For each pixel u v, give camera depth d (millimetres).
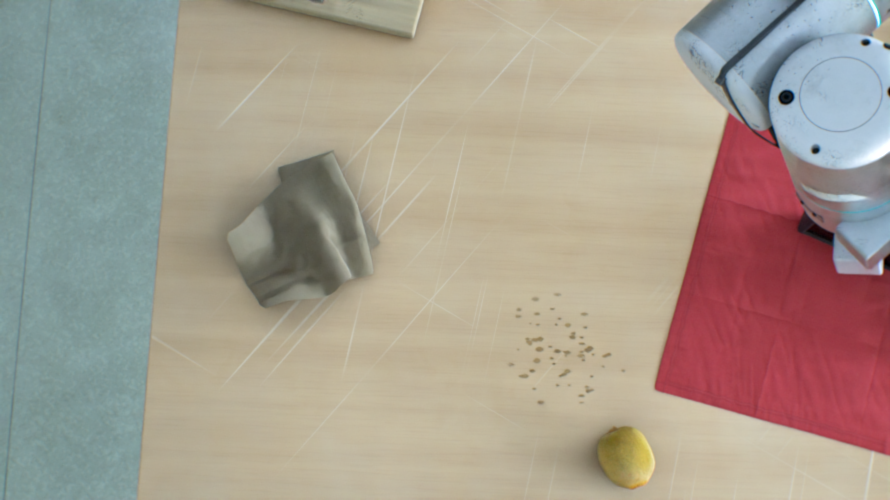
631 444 1170
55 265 2021
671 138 1271
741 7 948
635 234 1252
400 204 1258
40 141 2062
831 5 934
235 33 1294
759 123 968
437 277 1243
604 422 1215
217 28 1295
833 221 1020
